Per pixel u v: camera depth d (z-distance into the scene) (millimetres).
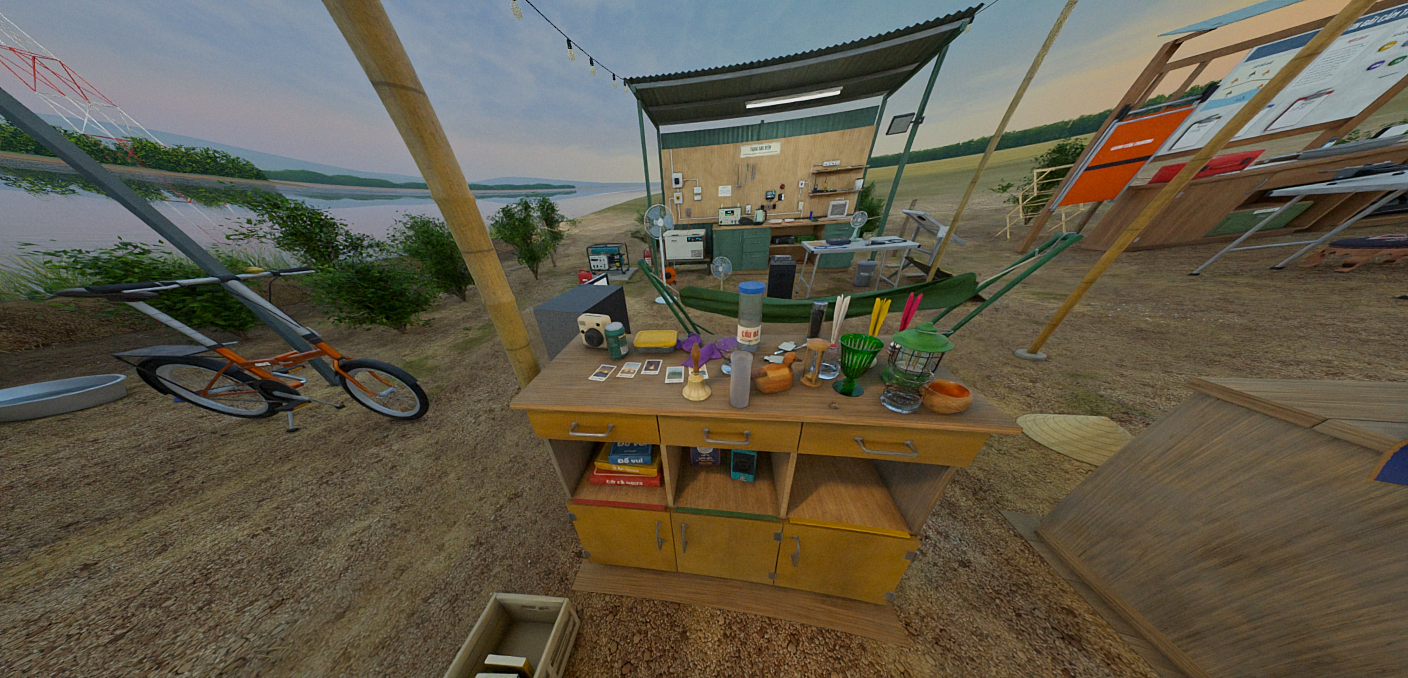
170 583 1595
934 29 3421
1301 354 2606
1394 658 928
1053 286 4022
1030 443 1918
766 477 1168
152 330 4156
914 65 4014
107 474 2204
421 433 2257
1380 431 886
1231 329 2927
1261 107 1955
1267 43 4362
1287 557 995
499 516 1642
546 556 1451
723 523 1065
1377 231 4531
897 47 3653
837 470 1182
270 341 3812
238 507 1880
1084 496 1309
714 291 2331
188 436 2441
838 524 1005
